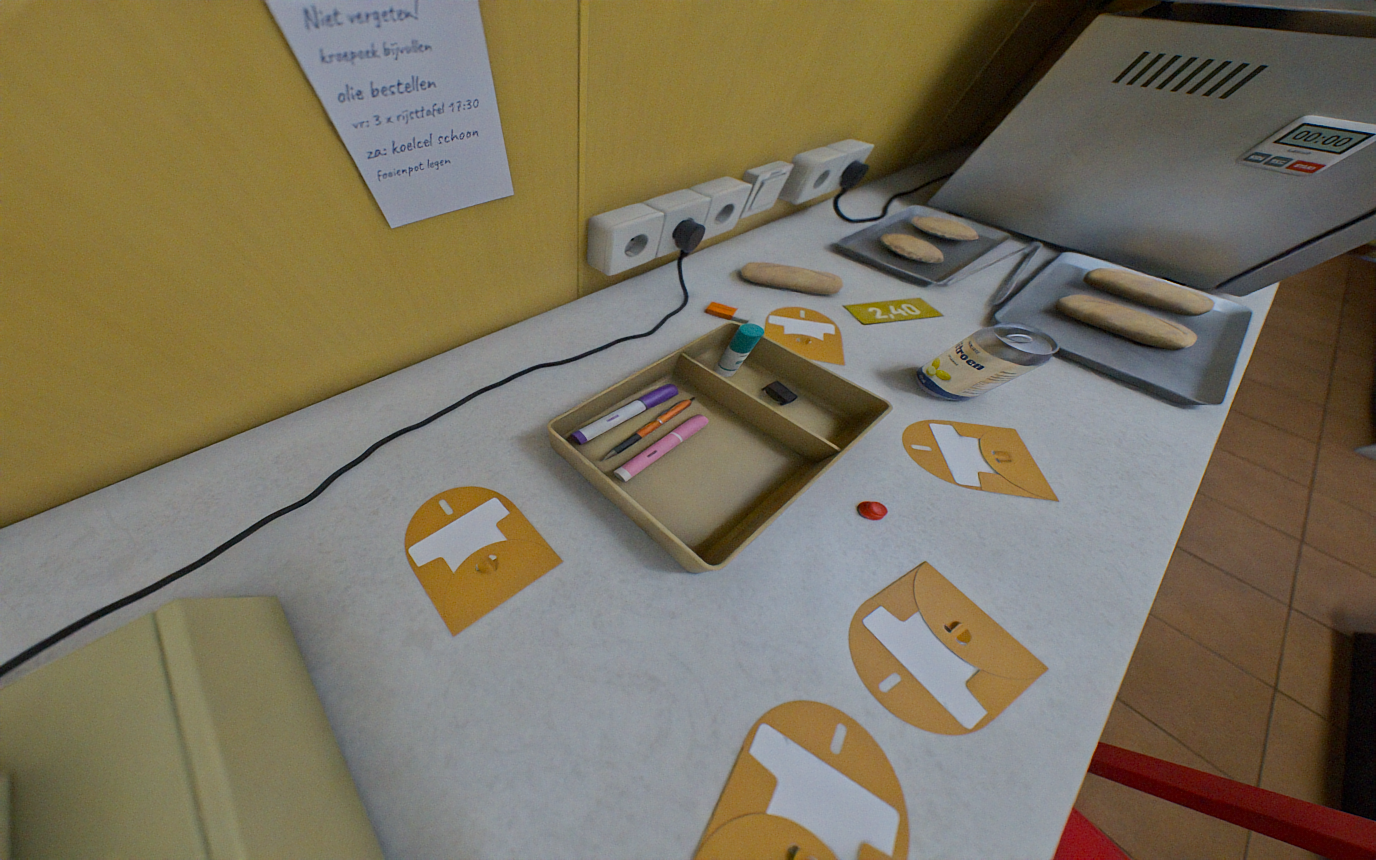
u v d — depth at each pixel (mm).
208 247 278
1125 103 564
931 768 259
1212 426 456
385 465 396
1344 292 2117
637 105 392
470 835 235
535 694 279
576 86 342
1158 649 997
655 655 296
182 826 172
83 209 229
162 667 209
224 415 392
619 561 340
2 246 222
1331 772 852
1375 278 2221
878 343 538
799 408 454
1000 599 328
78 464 345
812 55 481
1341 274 2241
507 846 232
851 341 539
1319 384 1645
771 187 615
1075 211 662
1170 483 405
